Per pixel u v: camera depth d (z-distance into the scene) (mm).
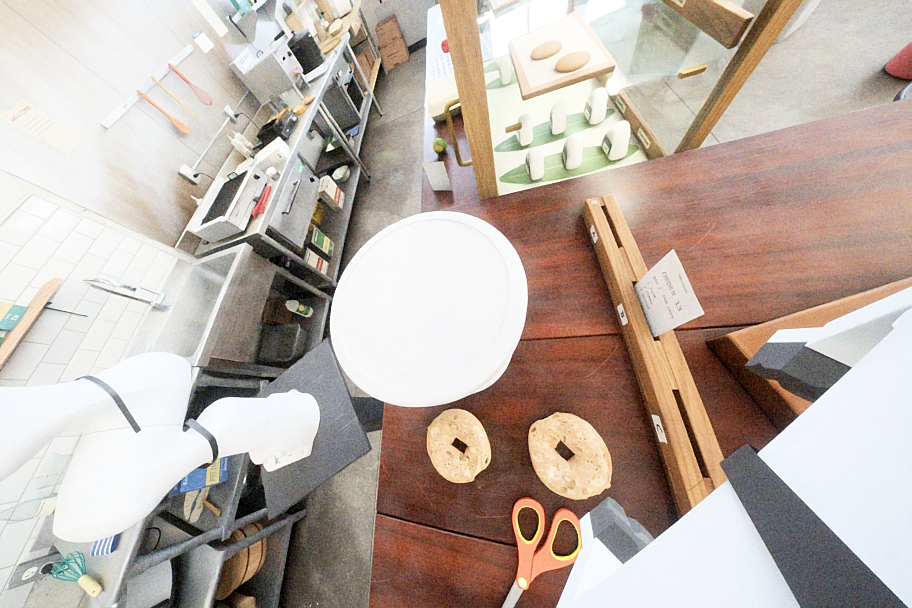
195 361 947
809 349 52
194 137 1523
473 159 455
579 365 313
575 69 376
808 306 244
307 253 1706
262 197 1324
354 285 264
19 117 894
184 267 1396
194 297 1360
